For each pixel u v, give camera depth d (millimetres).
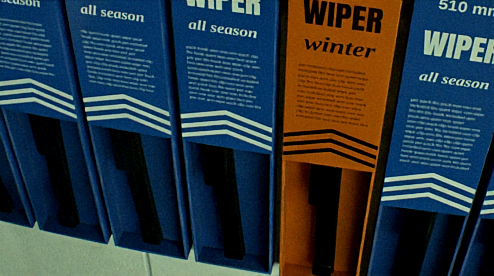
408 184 647
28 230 812
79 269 845
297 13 548
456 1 526
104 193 710
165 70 599
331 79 584
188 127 636
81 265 839
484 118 590
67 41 602
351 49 563
